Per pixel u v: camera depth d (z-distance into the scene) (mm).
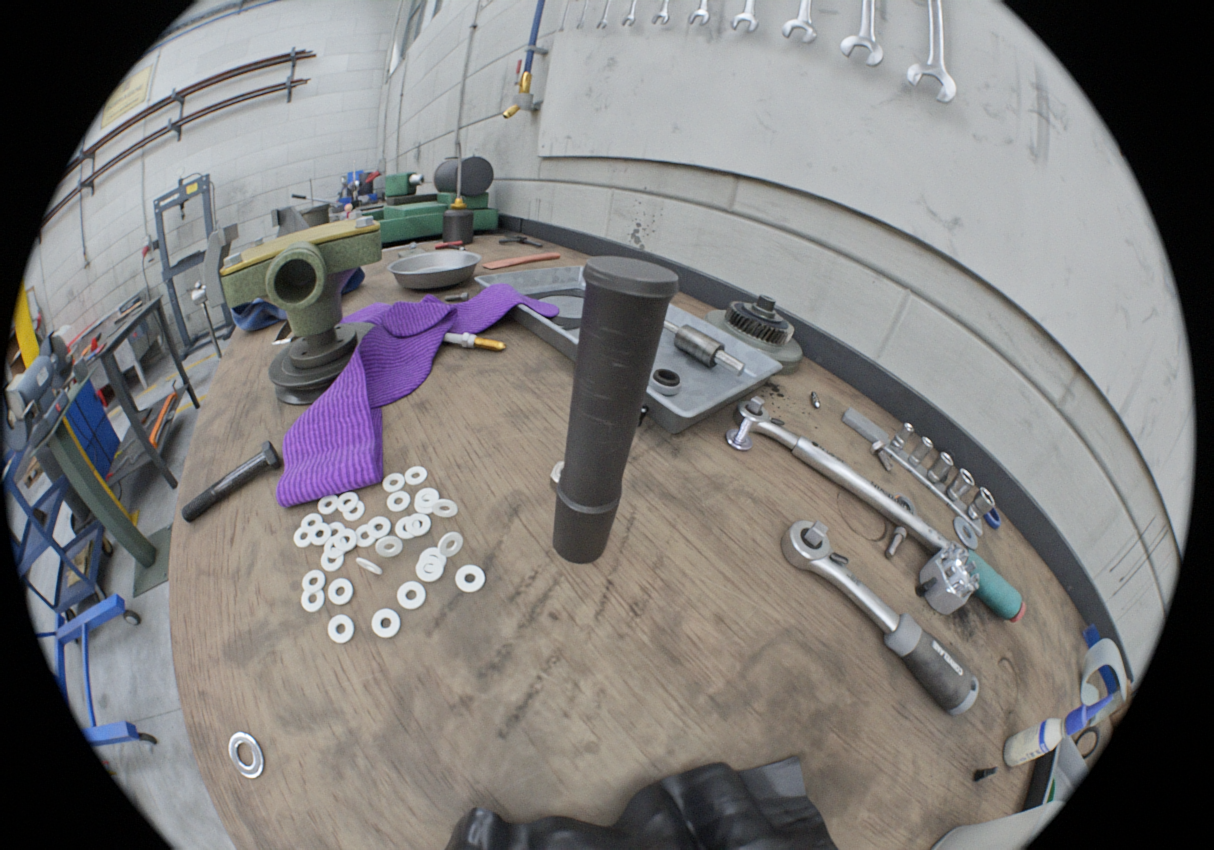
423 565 152
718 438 269
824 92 236
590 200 678
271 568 125
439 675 115
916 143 189
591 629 145
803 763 91
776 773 88
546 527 186
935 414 319
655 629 148
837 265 378
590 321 93
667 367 341
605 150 561
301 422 184
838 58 183
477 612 142
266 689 78
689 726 111
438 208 776
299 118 1440
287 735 66
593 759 98
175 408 954
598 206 669
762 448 268
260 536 135
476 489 197
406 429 226
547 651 134
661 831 60
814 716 111
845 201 311
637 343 93
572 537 155
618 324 89
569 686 123
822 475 253
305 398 225
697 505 213
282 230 374
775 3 167
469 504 188
